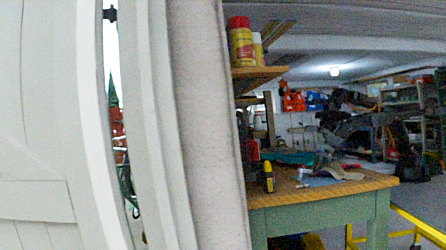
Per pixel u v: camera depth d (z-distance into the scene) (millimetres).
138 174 600
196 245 619
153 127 588
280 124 5352
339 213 791
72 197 553
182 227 613
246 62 750
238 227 656
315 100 882
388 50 2190
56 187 554
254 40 848
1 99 579
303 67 3778
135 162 599
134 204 1860
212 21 640
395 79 3815
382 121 699
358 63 3614
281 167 1170
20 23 569
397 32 2067
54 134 574
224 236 652
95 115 542
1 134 560
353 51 2220
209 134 644
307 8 1490
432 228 649
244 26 749
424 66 3317
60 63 542
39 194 558
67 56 541
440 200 813
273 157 1421
